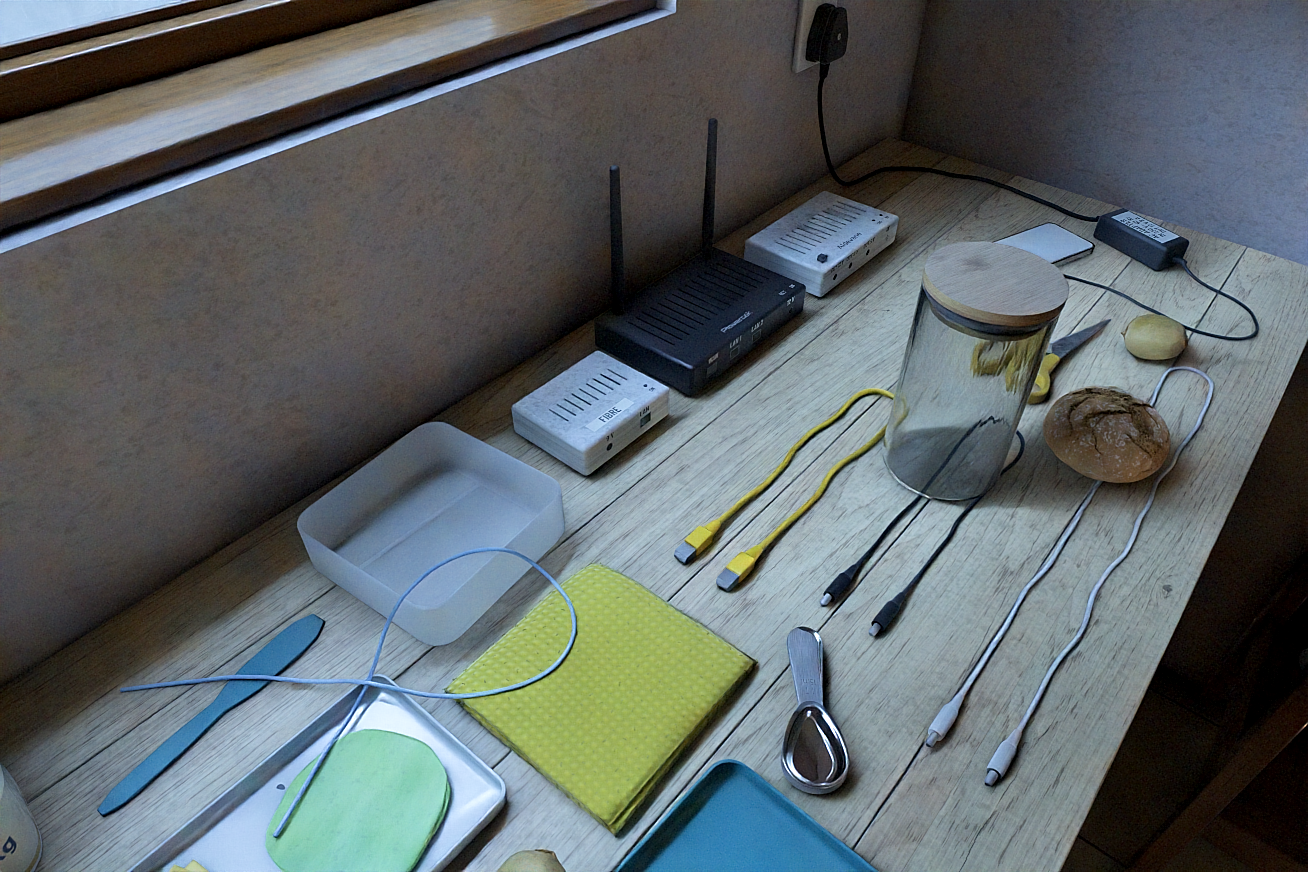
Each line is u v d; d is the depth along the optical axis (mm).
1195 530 676
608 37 744
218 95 588
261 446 653
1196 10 978
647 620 596
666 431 762
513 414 739
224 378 603
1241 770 959
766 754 535
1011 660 586
